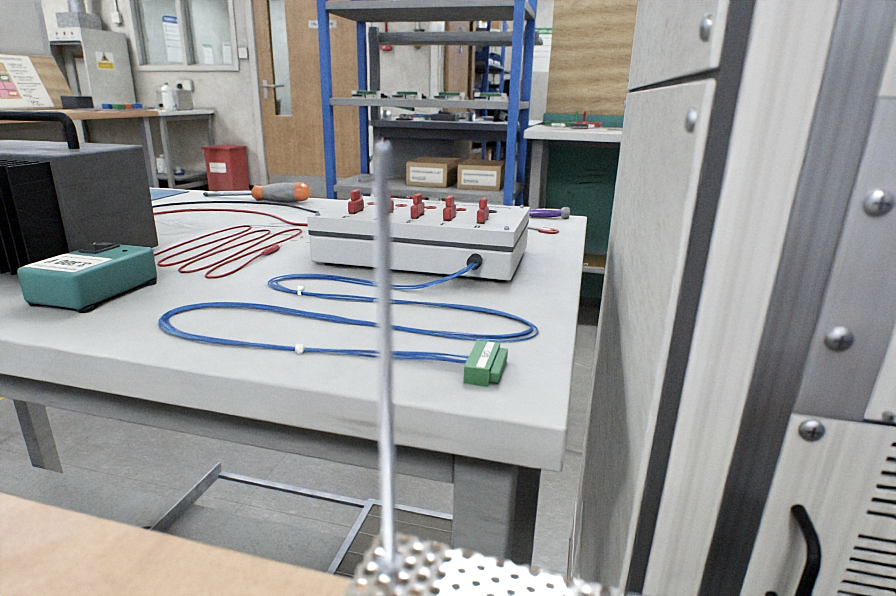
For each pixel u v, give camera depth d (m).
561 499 1.431
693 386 0.257
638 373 0.333
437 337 0.416
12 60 3.039
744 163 0.221
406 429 0.332
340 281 0.535
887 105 0.200
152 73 5.369
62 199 0.505
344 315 0.454
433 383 0.350
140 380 0.375
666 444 0.271
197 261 0.589
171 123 5.499
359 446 0.390
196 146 5.514
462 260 0.536
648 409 0.277
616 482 0.386
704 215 0.232
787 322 0.237
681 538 0.286
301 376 0.355
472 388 0.345
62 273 0.437
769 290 0.235
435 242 0.537
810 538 0.242
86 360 0.382
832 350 0.233
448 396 0.335
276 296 0.493
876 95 0.202
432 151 2.736
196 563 0.213
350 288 0.516
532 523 0.957
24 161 0.497
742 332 0.244
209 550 0.219
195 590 0.201
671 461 0.273
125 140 5.702
